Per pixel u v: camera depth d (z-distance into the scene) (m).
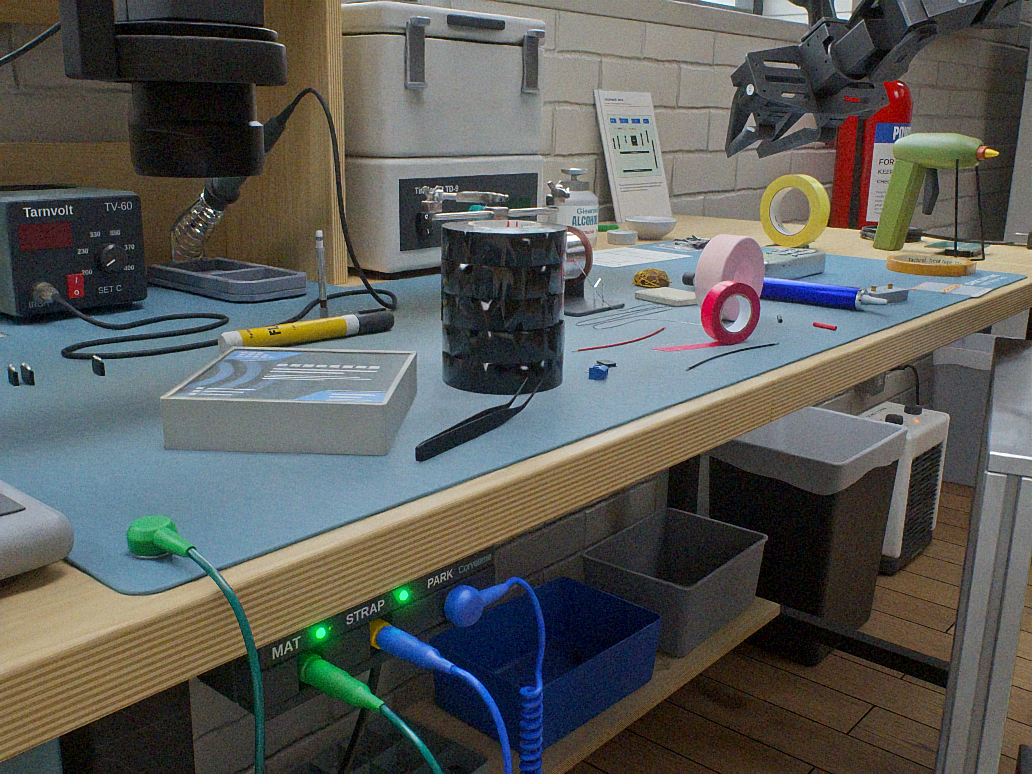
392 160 0.987
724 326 0.818
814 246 1.362
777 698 1.766
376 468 0.478
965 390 2.750
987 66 2.935
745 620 1.640
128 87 1.027
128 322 0.792
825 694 1.781
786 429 2.112
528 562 1.685
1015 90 3.168
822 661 1.889
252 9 0.507
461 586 0.461
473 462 0.489
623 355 0.713
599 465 0.527
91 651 0.326
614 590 1.562
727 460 1.875
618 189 1.614
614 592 1.563
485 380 0.606
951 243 1.334
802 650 1.866
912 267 1.114
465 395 0.604
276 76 0.507
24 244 0.759
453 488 0.460
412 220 1.016
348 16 0.978
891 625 2.029
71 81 0.983
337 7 0.934
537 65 1.107
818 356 0.729
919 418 2.266
